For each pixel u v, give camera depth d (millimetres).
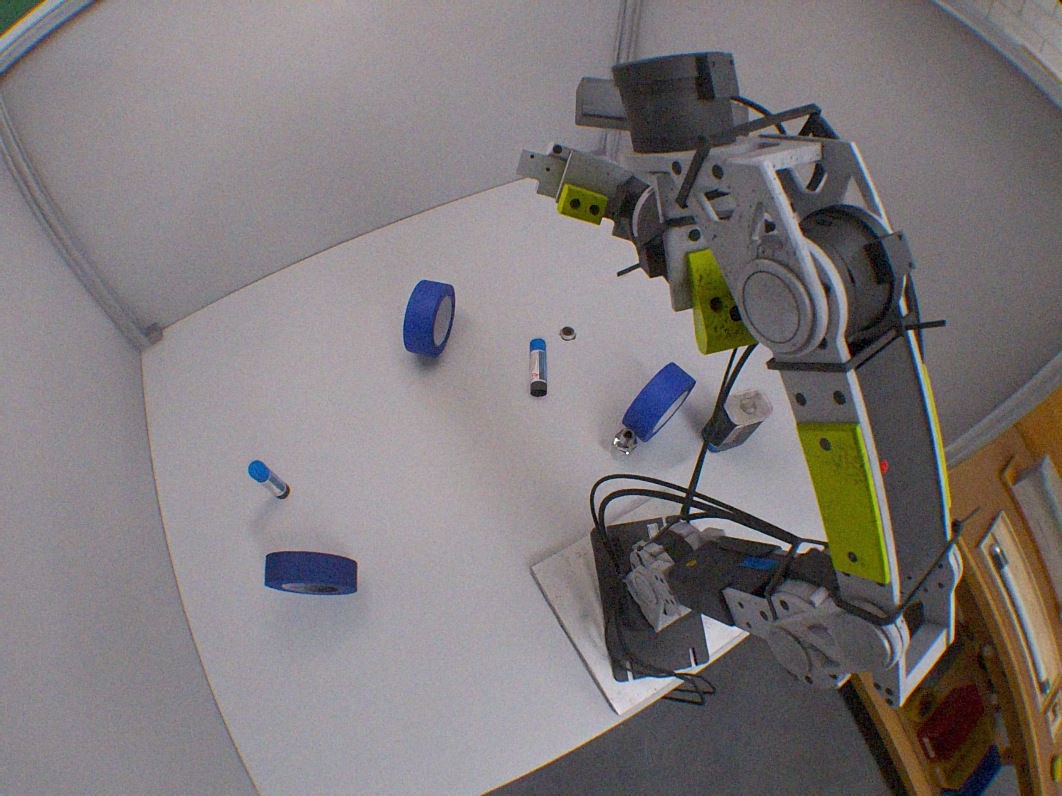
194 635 598
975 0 1260
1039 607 609
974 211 429
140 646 456
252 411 774
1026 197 341
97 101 441
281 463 734
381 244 952
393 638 623
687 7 669
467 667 610
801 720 1310
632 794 1221
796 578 300
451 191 992
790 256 176
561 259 941
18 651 234
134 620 472
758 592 396
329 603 640
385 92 732
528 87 859
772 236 188
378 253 940
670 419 789
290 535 682
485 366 824
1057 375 370
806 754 1249
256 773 512
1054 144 260
